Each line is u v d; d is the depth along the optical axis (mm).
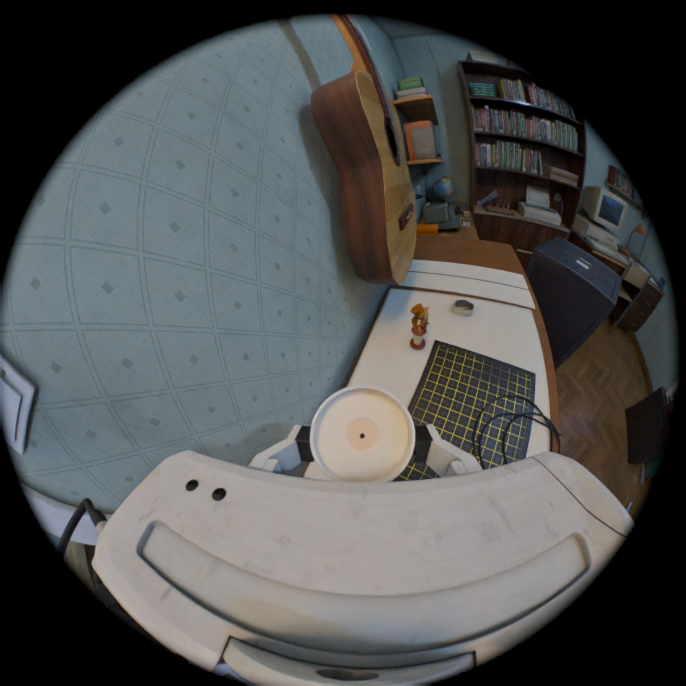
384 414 101
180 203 106
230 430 228
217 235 153
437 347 438
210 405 196
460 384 363
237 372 226
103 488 68
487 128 460
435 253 699
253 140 127
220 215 146
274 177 179
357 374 473
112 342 90
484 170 852
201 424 187
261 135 130
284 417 334
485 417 302
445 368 398
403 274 408
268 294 242
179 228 116
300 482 57
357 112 123
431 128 388
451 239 743
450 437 310
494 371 346
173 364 149
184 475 52
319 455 94
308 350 355
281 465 84
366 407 104
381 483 55
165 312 132
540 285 486
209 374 190
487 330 412
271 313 255
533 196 722
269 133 136
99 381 81
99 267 65
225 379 211
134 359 111
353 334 521
